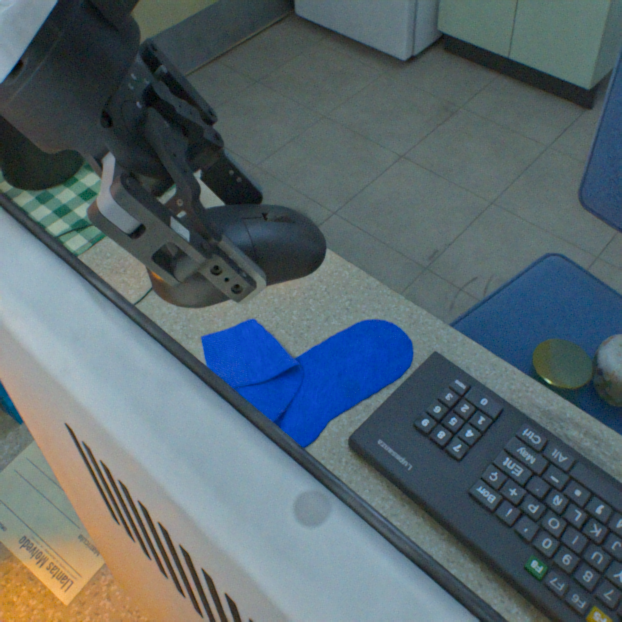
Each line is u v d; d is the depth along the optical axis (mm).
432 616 187
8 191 992
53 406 291
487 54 2584
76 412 261
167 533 260
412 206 2128
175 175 364
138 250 347
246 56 2745
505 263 1955
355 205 2143
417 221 2083
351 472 685
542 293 1210
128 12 333
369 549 200
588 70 2285
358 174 2239
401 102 2491
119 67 336
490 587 608
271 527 206
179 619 376
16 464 707
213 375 246
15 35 274
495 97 2485
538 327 1158
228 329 806
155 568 335
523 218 2071
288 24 2896
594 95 2374
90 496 363
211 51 2694
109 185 330
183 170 367
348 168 2261
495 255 1977
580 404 1015
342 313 818
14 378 328
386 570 196
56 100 329
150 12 2418
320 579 196
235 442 224
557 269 1254
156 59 418
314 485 215
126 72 341
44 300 269
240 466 219
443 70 2615
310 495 212
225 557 213
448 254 1988
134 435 232
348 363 767
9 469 703
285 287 849
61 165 982
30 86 324
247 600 224
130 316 268
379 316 812
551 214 2077
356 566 197
